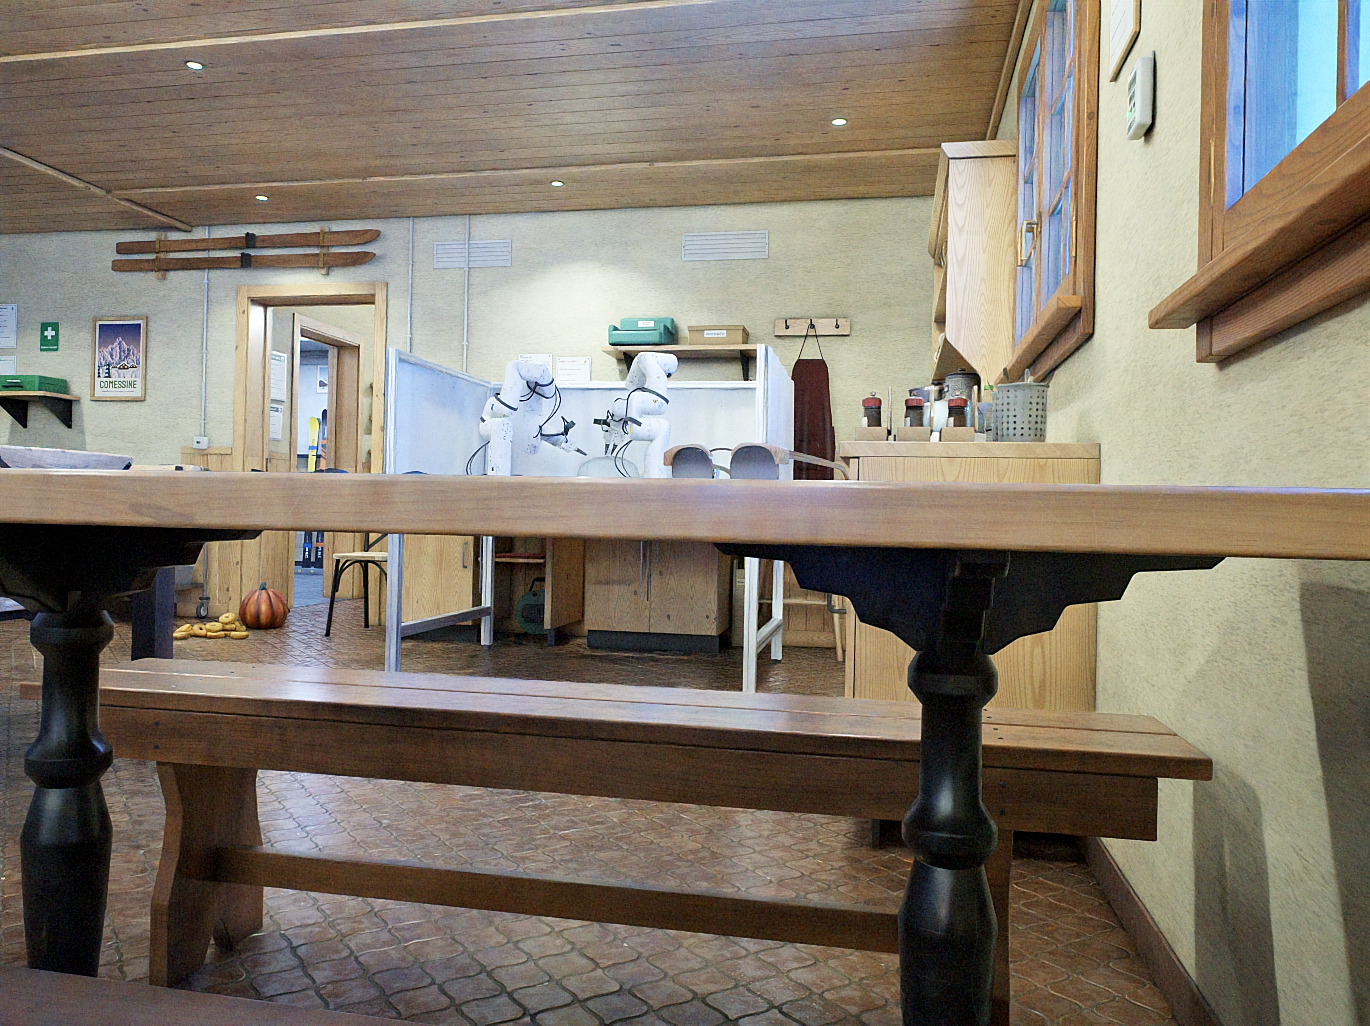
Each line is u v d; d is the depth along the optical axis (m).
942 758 0.820
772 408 4.280
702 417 5.260
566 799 2.599
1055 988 1.604
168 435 6.657
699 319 5.928
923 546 0.479
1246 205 1.192
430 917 1.831
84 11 3.756
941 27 3.732
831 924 1.438
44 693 0.993
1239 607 1.295
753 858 2.183
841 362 5.756
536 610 5.786
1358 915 0.953
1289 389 1.146
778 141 4.900
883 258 5.713
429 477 0.530
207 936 1.621
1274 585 1.178
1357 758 0.962
